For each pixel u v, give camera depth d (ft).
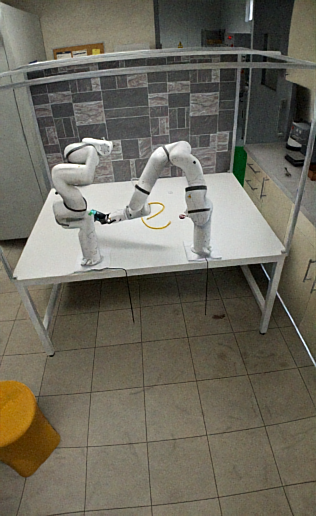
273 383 6.074
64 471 4.922
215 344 6.895
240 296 8.028
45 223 6.931
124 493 4.628
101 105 7.326
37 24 8.874
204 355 6.686
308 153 4.463
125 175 8.427
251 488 4.567
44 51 9.641
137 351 6.858
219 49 6.722
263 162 7.421
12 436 4.206
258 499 4.430
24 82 3.589
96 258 5.576
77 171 4.235
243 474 4.761
